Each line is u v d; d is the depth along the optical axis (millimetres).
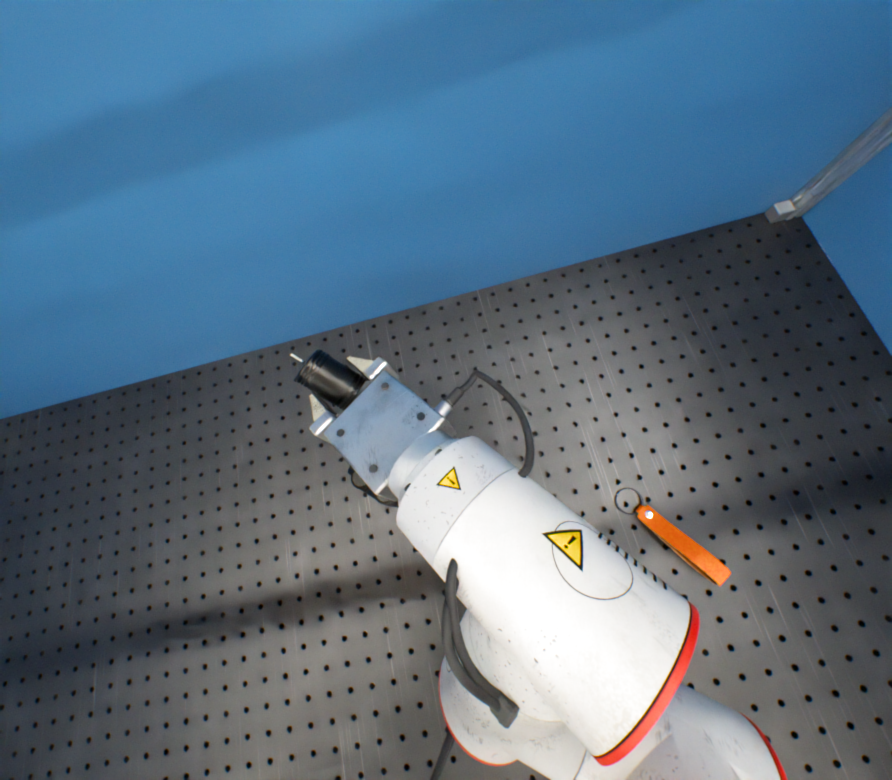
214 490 447
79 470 482
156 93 189
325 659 379
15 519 476
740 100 275
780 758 309
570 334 436
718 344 409
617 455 392
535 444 408
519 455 407
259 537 423
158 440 477
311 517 421
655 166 324
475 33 195
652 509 367
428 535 180
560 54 215
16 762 395
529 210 343
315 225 301
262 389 478
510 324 451
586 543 159
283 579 407
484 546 162
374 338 473
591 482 389
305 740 362
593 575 147
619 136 283
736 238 439
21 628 435
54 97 181
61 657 418
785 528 353
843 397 376
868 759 302
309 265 348
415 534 188
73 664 414
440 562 177
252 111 207
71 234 258
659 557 361
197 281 335
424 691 359
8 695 415
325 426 263
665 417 396
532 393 424
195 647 401
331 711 365
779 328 404
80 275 296
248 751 366
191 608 413
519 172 295
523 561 154
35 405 505
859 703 311
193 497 449
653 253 449
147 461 471
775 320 407
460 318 463
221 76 188
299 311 423
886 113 321
